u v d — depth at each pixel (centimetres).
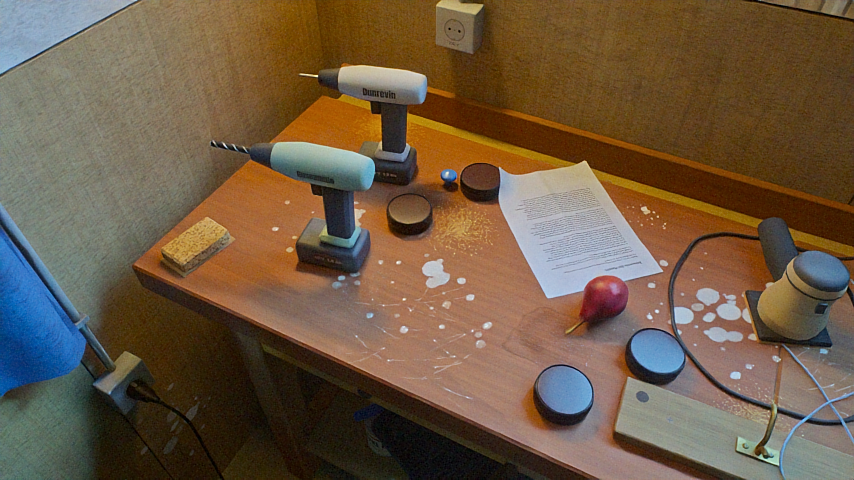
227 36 112.6
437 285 98.8
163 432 135.7
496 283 99.2
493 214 110.3
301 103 141.3
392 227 106.8
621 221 109.1
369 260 102.5
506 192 112.9
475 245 105.0
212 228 103.6
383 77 101.3
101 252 102.9
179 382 134.8
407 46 129.9
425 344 91.0
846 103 97.7
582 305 91.6
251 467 167.3
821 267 84.5
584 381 83.6
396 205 107.5
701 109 109.4
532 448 80.0
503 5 113.6
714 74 104.2
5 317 83.0
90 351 108.1
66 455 111.3
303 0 129.2
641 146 120.0
